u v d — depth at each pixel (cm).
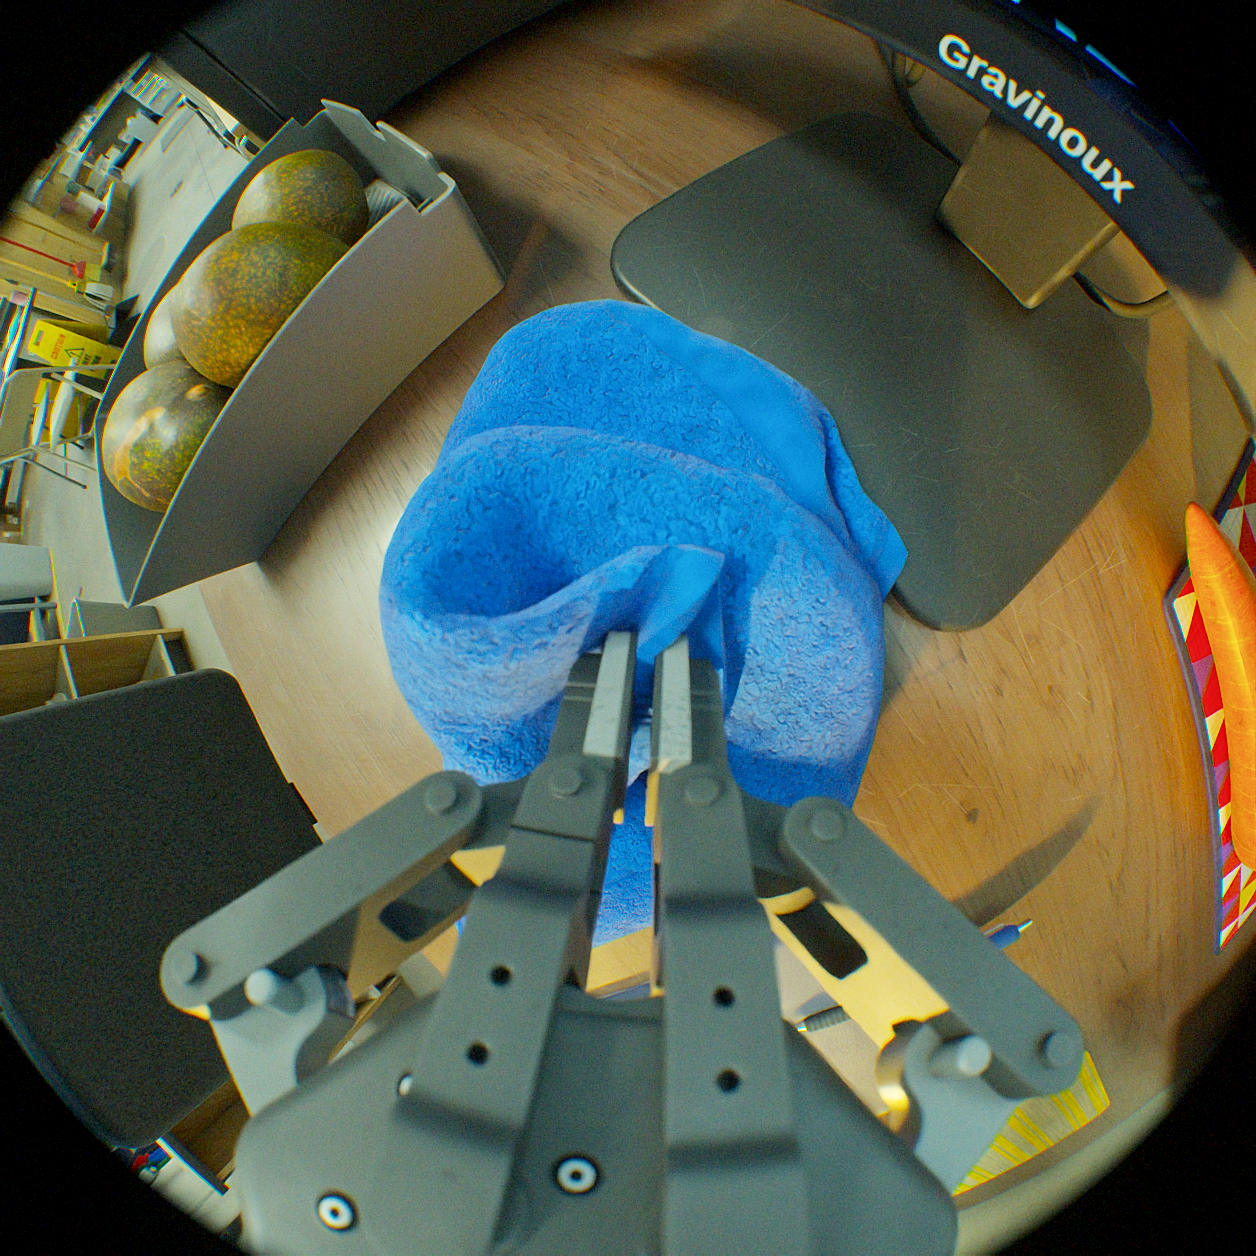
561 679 10.1
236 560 19.0
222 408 12.6
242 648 21.6
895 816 15.4
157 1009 17.6
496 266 15.6
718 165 14.7
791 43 12.6
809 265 13.5
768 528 10.0
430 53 13.8
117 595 140.9
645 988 17.7
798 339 13.9
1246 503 9.5
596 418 14.5
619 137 15.4
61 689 76.9
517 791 6.9
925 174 11.8
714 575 8.7
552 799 6.3
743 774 12.5
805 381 14.0
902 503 13.7
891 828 15.4
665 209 14.3
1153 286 10.0
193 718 38.2
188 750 35.7
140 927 21.0
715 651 10.3
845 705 12.0
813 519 10.4
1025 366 12.0
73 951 14.0
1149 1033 10.8
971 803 14.7
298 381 13.5
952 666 14.7
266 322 10.7
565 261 16.5
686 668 8.9
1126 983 12.0
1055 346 11.5
